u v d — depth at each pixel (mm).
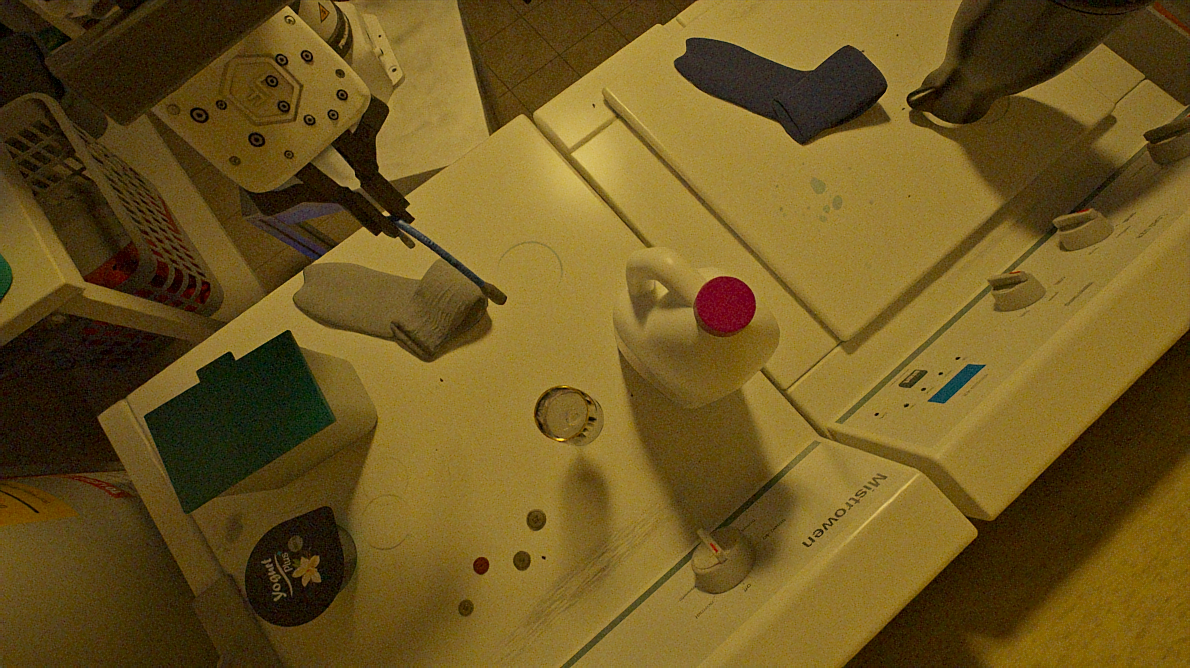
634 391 607
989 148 642
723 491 577
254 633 552
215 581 574
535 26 1848
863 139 652
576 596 557
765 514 516
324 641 555
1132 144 659
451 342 630
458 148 822
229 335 643
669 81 683
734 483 578
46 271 696
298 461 545
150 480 603
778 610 400
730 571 451
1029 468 416
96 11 269
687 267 377
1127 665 387
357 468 598
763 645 393
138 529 642
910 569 402
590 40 1825
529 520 575
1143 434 582
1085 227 529
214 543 584
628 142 687
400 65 864
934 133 650
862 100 630
